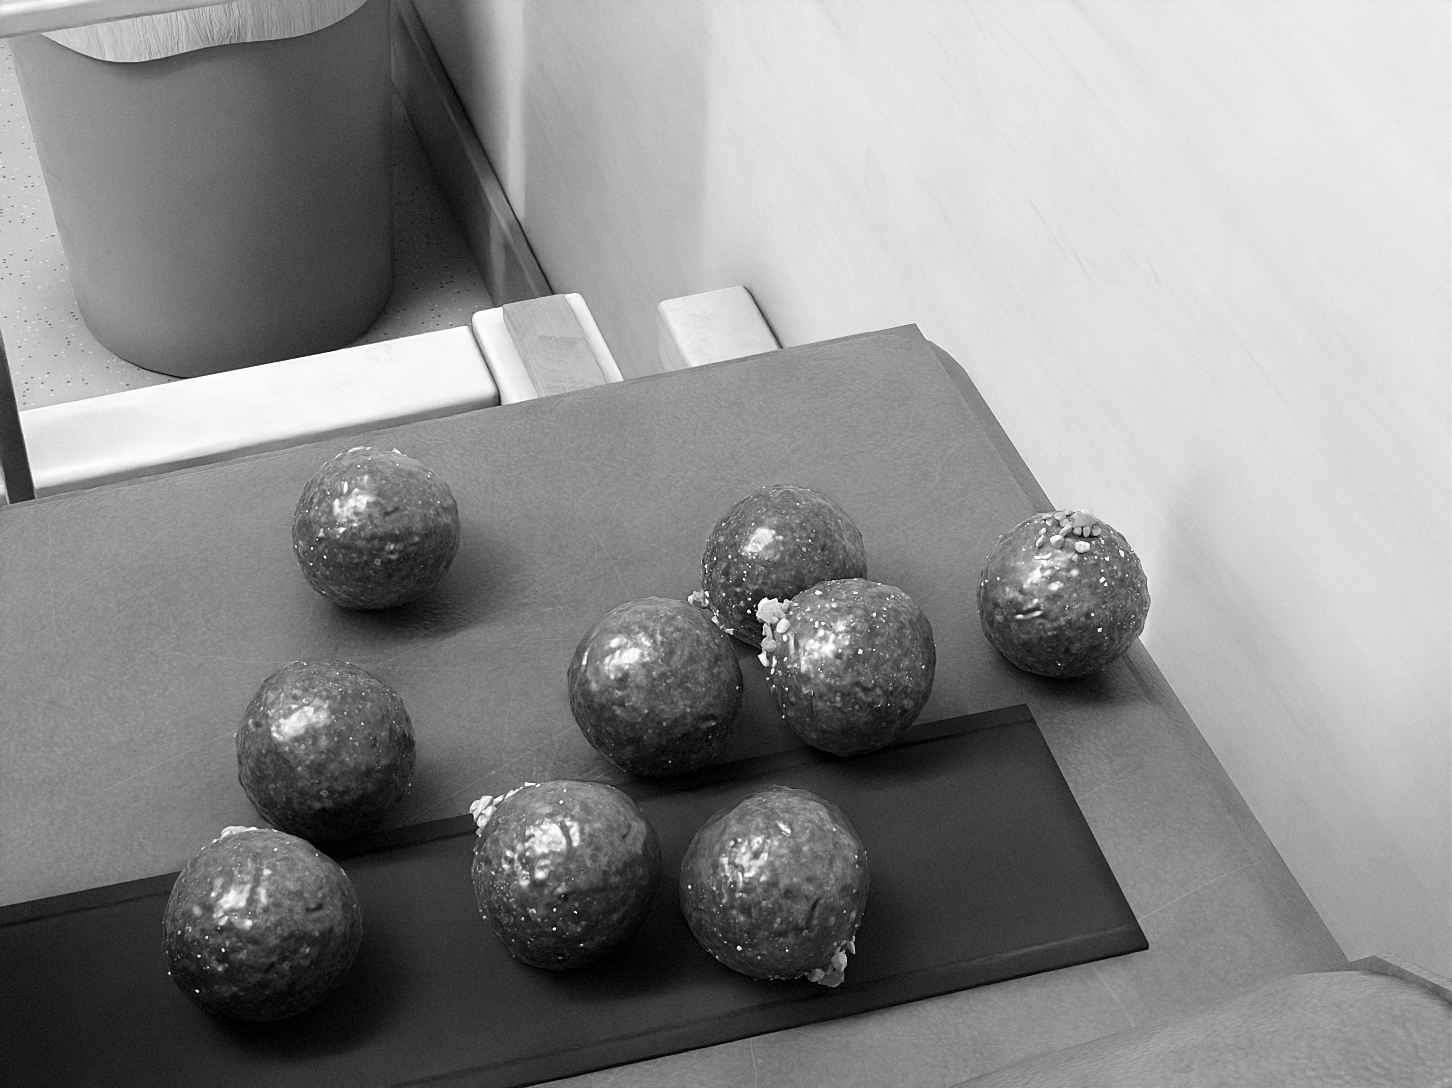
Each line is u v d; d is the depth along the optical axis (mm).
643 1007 564
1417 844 737
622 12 1367
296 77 1602
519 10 1595
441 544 640
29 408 1720
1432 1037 385
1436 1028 387
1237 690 828
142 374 1747
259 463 700
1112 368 868
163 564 669
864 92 1041
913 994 567
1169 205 802
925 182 997
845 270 1109
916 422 714
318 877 543
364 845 596
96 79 1582
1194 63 766
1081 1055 403
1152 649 885
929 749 620
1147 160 810
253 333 1716
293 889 538
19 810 608
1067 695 639
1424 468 690
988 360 973
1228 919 589
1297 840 809
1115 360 864
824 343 743
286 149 1631
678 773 605
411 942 576
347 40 1619
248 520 682
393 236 1807
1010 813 606
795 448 705
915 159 1002
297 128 1626
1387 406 702
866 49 1028
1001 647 631
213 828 604
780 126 1153
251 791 585
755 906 544
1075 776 620
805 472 698
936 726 625
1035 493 703
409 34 1896
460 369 915
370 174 1707
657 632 595
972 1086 403
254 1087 547
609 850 549
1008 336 949
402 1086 548
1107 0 813
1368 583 732
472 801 611
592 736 602
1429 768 721
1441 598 696
